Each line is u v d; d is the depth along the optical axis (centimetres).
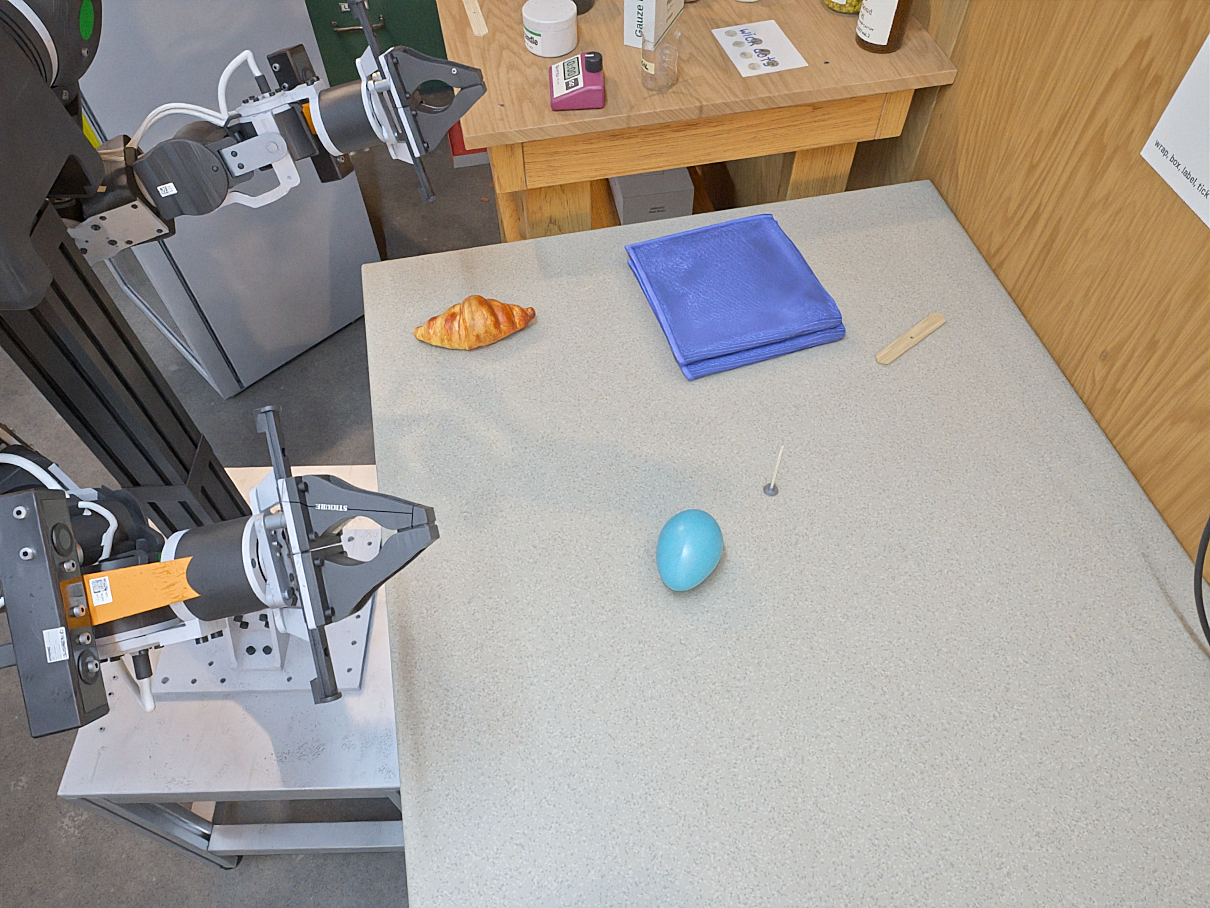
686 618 77.8
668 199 182.8
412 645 76.5
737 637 76.8
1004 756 70.6
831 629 77.1
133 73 135.9
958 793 69.0
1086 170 85.8
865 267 104.1
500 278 103.4
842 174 121.8
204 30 139.7
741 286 98.9
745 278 99.7
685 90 101.5
